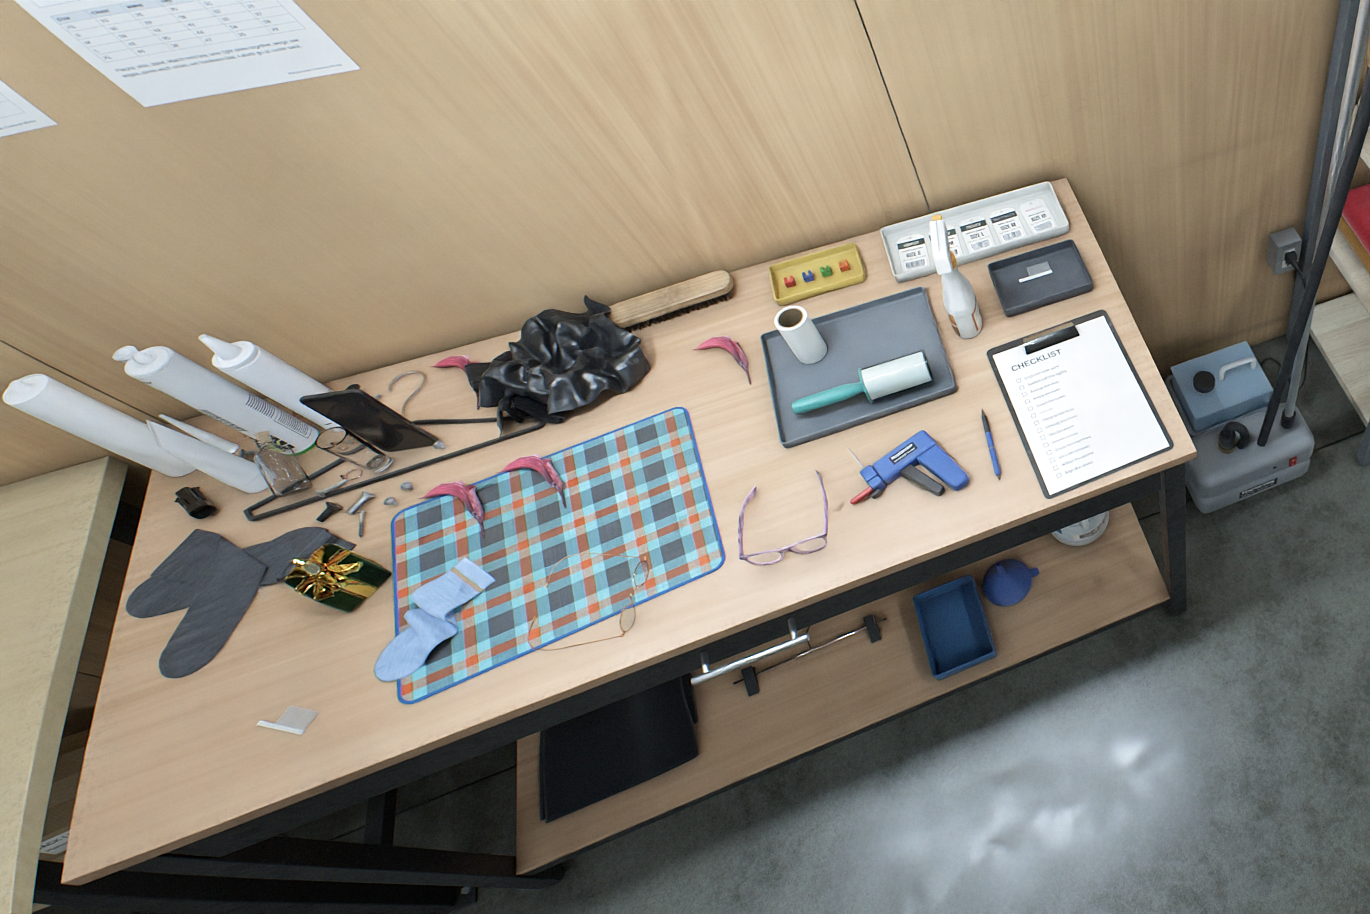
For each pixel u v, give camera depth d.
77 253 1.153
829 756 1.970
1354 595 2.243
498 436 1.395
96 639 1.667
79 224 1.128
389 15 1.087
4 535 1.311
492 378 1.382
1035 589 2.048
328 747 1.139
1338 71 1.819
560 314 1.479
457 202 1.300
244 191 1.175
